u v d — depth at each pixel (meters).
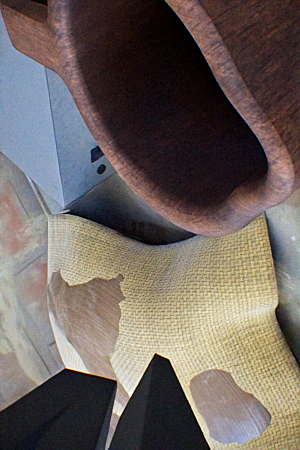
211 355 0.546
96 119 0.253
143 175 0.250
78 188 0.623
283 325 0.587
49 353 0.952
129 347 0.576
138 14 0.258
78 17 0.233
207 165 0.253
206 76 0.282
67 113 0.542
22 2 0.260
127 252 0.608
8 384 0.917
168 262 0.583
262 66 0.169
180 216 0.234
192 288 0.532
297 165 0.171
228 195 0.220
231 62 0.166
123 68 0.259
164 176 0.250
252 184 0.190
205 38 0.166
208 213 0.218
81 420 0.106
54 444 0.102
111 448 0.062
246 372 0.545
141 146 0.257
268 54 0.170
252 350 0.544
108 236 0.626
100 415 0.107
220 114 0.275
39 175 0.626
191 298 0.531
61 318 0.670
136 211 0.680
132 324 0.568
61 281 0.657
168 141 0.261
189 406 0.055
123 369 0.593
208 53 0.168
